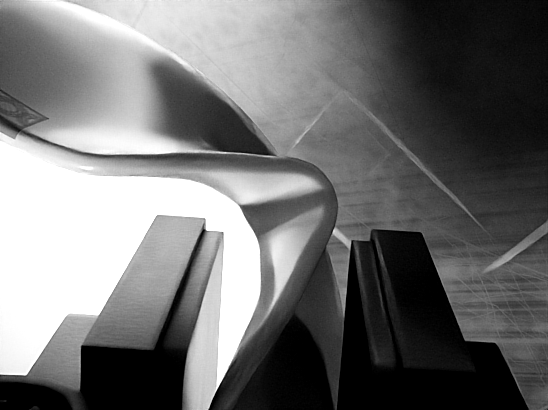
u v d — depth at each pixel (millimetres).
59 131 88
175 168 80
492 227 200
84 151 81
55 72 98
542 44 172
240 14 200
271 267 87
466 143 192
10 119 88
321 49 195
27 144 85
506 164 190
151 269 88
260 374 91
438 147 195
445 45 181
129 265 89
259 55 204
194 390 84
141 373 71
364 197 212
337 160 210
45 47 102
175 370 74
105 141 87
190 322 80
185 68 117
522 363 218
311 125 208
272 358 94
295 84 203
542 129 182
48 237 168
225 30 204
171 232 100
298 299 81
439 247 210
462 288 214
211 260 96
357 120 201
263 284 87
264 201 89
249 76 208
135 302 80
